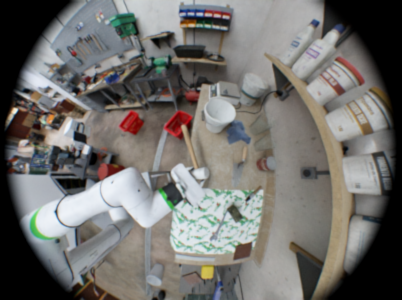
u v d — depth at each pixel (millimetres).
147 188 215
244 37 552
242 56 808
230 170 514
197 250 339
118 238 211
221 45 712
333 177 71
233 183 488
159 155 1360
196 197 300
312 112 128
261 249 296
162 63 811
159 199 221
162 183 1226
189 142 398
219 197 459
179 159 1359
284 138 414
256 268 252
